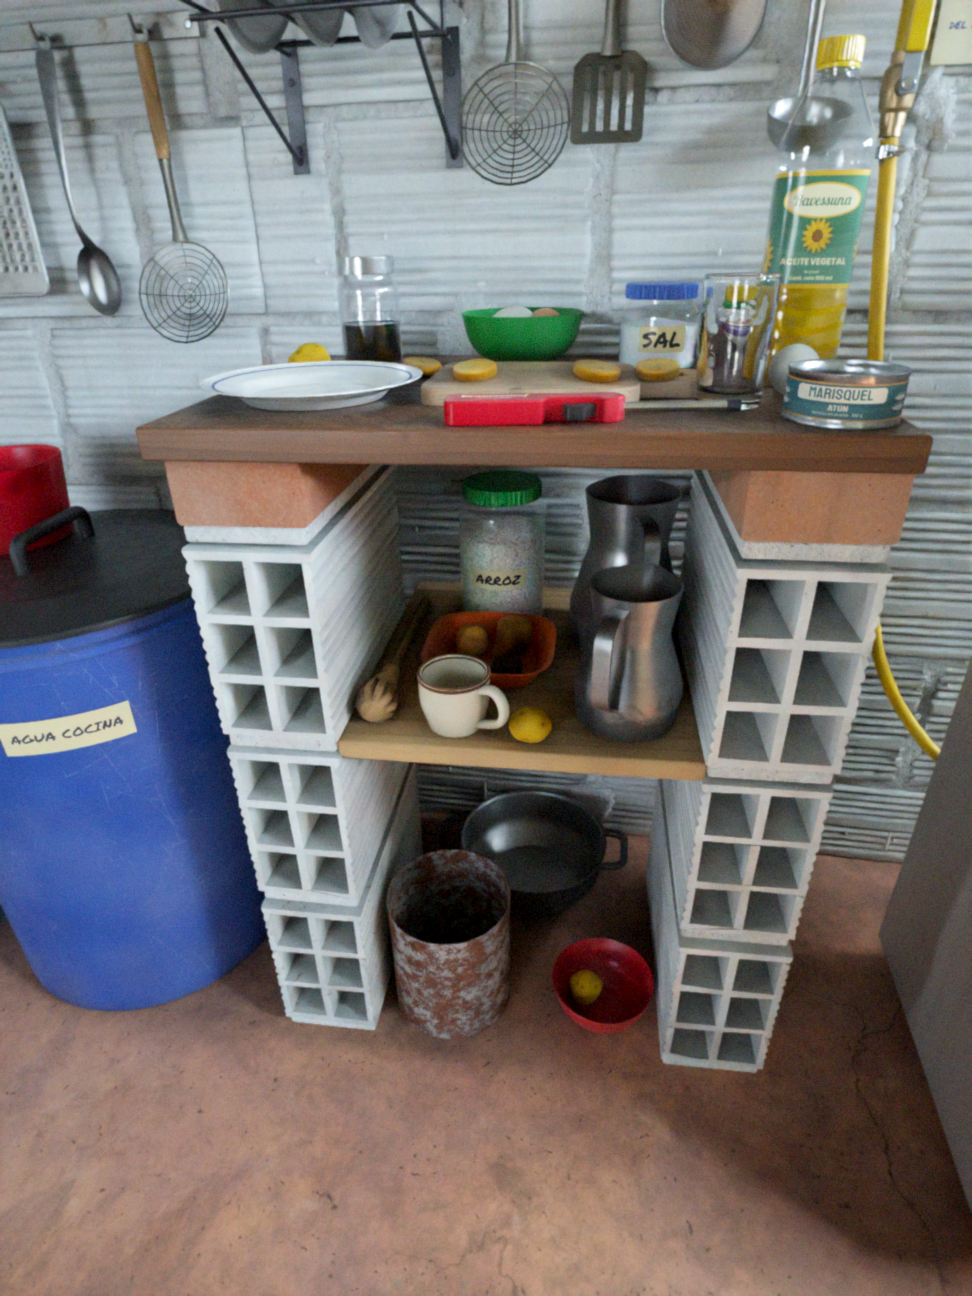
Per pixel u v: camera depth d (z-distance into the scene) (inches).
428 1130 33.28
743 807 30.16
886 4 28.27
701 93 30.79
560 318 30.31
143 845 34.25
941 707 41.40
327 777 32.40
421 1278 28.41
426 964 34.82
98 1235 29.80
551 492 40.04
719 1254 28.88
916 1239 29.13
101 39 33.08
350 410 25.08
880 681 38.59
